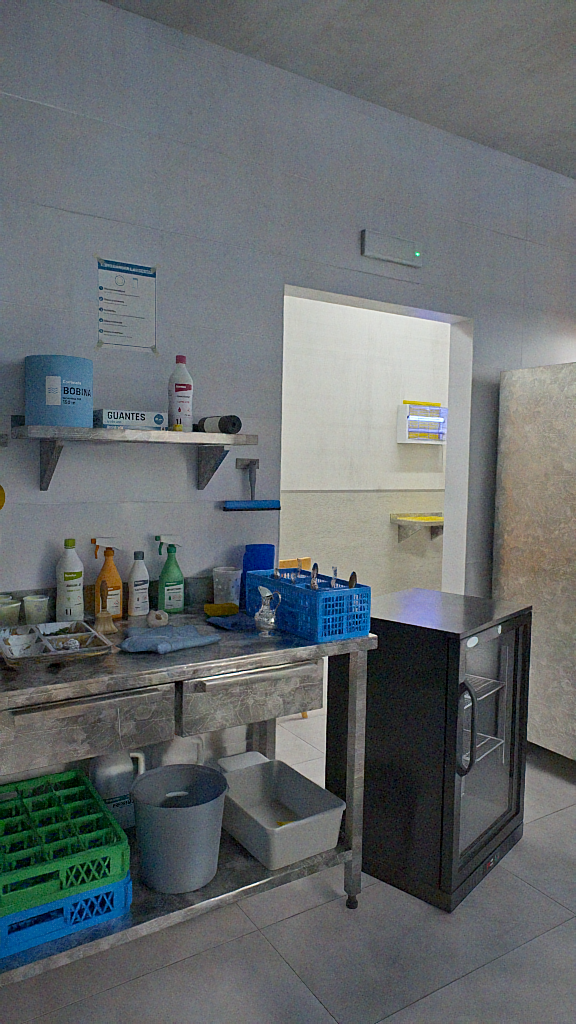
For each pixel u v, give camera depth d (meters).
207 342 2.511
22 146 2.139
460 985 1.860
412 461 5.540
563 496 2.979
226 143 2.503
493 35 2.379
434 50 2.472
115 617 2.273
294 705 1.967
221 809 1.978
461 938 2.046
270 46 2.467
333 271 2.787
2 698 1.538
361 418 5.238
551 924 2.116
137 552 2.315
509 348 3.366
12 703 1.550
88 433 2.049
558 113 2.894
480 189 3.196
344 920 2.116
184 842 1.892
